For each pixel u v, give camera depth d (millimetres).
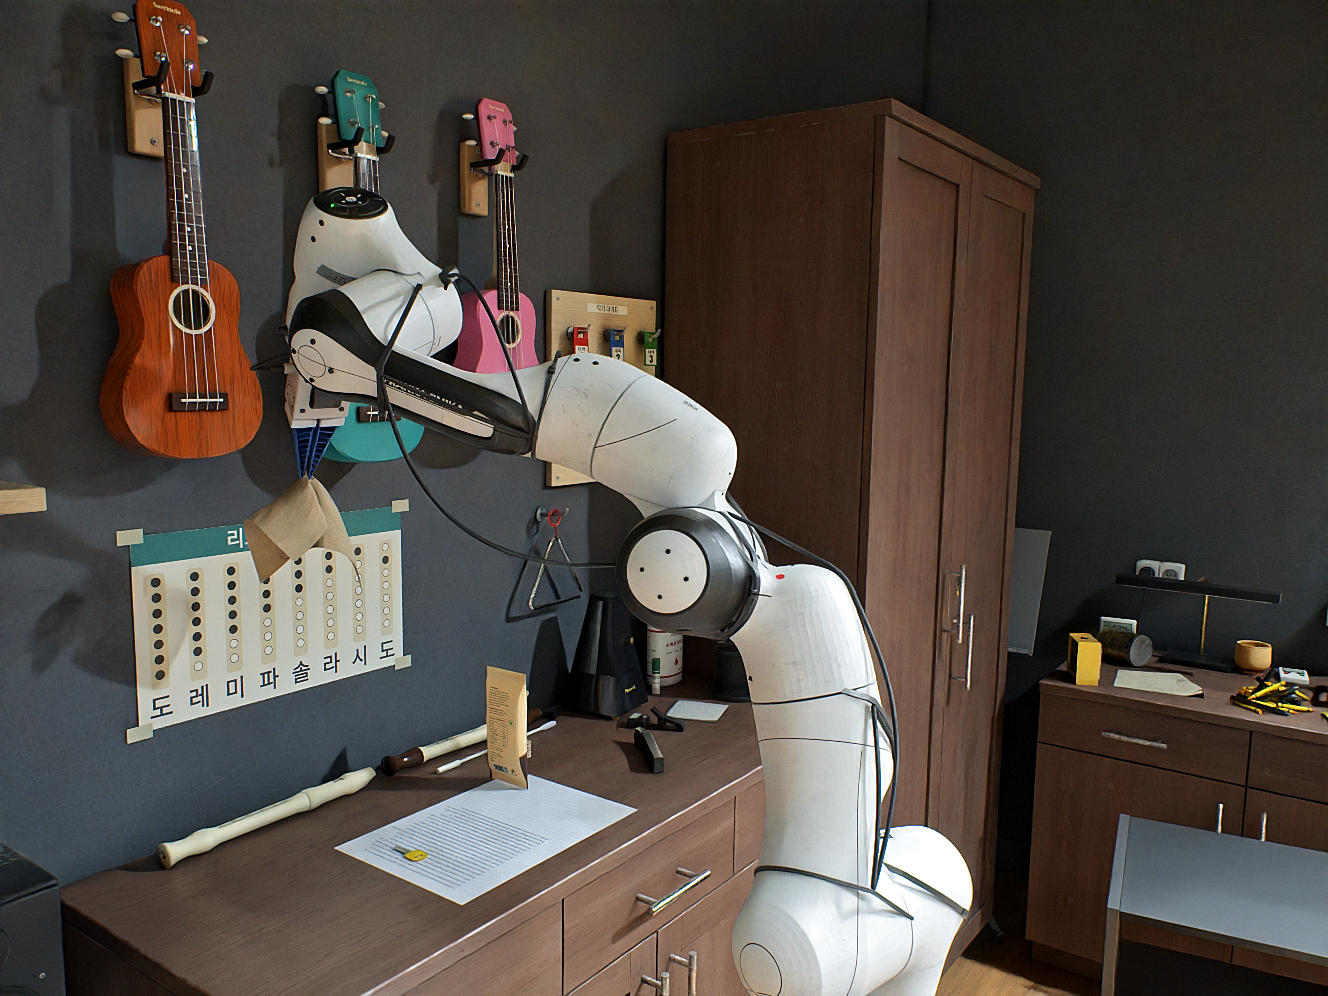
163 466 1305
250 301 1382
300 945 1113
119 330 1247
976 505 2362
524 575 1858
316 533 1232
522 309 1676
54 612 1215
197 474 1343
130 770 1306
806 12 2483
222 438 1266
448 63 1617
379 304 955
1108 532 2881
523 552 1851
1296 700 2358
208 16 1302
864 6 2720
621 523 2074
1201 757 2327
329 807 1465
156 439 1201
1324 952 1707
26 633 1193
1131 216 2771
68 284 1196
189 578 1344
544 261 1829
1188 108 2669
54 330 1189
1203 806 2335
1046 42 2856
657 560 836
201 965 1074
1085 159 2825
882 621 1991
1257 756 2261
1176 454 2761
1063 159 2858
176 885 1239
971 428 2291
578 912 1314
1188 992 2062
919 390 2038
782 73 2420
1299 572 2622
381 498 1585
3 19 1121
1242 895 1892
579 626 1996
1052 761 2525
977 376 2293
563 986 1303
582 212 1899
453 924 1160
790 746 858
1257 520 2665
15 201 1145
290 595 1468
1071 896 2529
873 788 851
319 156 1439
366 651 1585
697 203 2032
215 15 1310
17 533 1176
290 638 1474
